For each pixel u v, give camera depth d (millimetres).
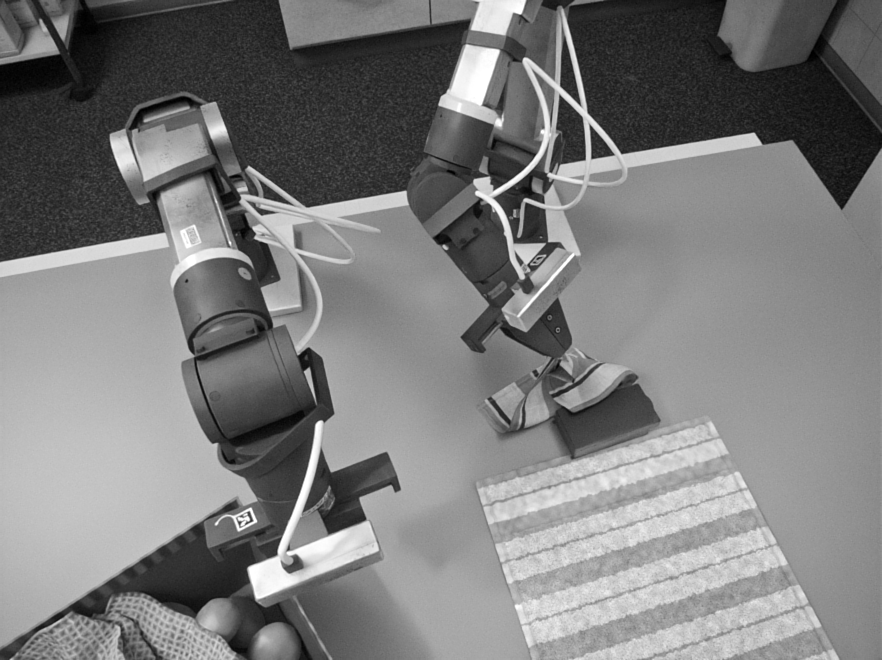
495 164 886
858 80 2275
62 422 874
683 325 912
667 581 733
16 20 2366
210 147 571
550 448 826
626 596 727
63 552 782
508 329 762
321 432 452
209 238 495
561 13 694
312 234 1027
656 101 2342
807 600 715
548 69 771
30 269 1019
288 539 435
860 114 2269
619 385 861
